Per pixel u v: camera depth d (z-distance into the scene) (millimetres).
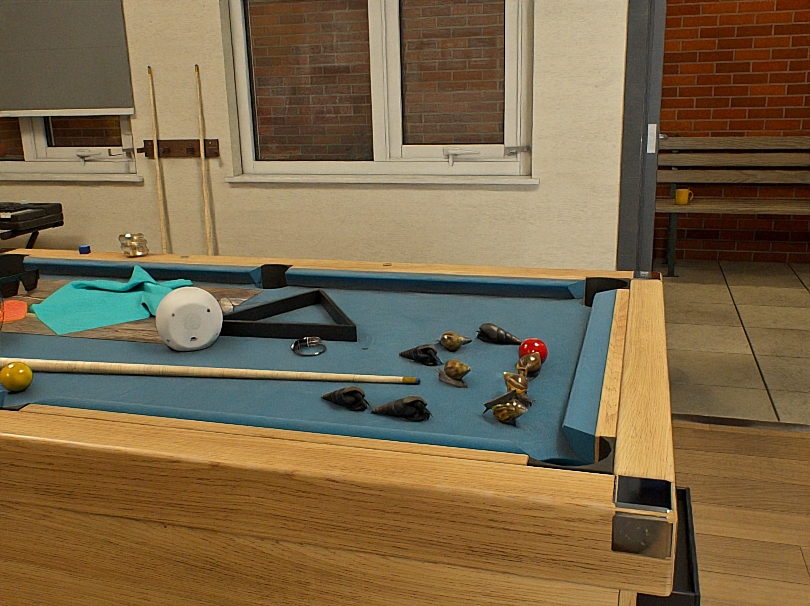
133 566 1148
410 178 2971
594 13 2667
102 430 1065
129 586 1161
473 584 994
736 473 2606
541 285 1791
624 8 2637
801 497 2447
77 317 1750
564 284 1778
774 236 5469
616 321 1482
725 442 2829
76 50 3238
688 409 3119
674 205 5174
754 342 3881
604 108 2738
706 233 5589
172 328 1481
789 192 5370
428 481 904
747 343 3867
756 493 2478
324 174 3170
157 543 1124
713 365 3586
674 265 5517
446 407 1216
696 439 2859
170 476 996
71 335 1628
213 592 1118
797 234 5424
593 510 846
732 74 5283
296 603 1081
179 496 1000
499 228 2953
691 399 3215
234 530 989
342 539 947
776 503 2417
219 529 996
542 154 2838
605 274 1842
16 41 3308
